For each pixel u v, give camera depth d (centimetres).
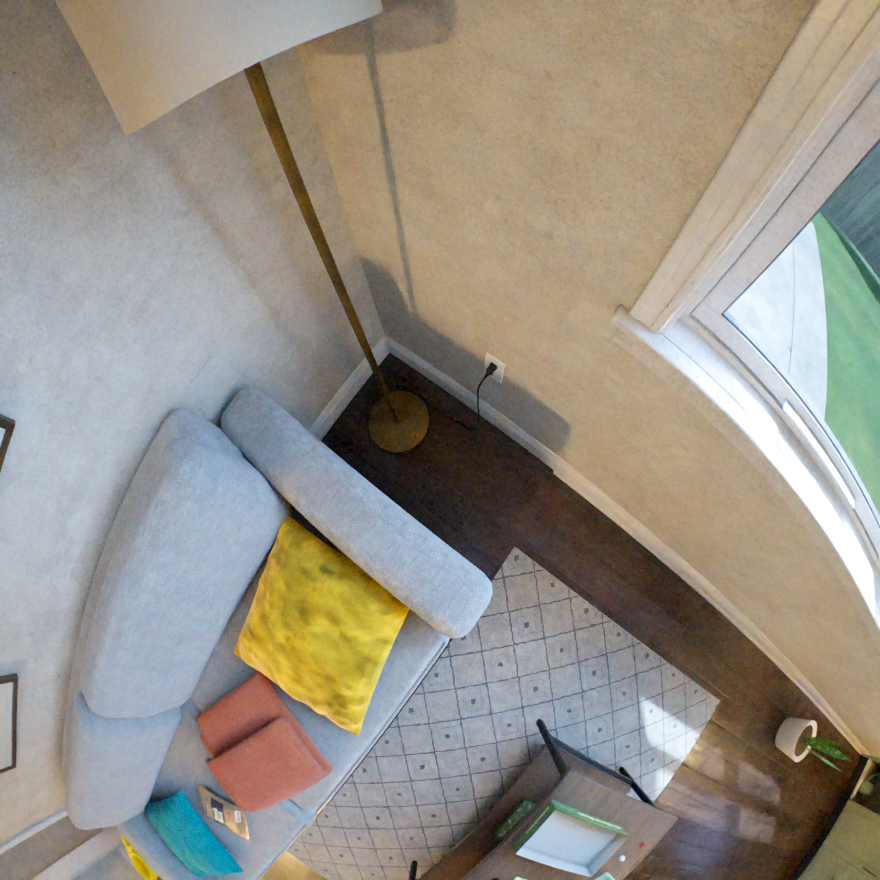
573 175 37.0
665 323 47.9
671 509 97.5
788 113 10.1
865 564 43.8
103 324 36.3
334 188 66.1
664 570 129.4
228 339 69.4
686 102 17.9
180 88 9.7
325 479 72.8
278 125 26.5
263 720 71.6
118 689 46.1
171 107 10.9
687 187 27.7
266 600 72.7
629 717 118.1
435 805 111.3
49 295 21.8
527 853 69.1
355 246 87.7
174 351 56.6
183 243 43.2
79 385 36.8
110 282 33.1
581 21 14.9
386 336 135.1
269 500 73.4
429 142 43.8
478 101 32.5
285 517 81.6
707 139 20.3
